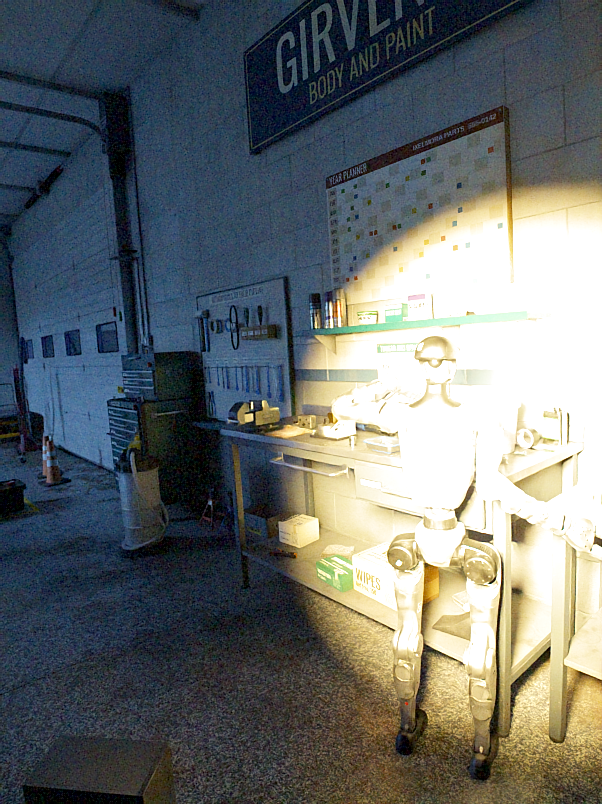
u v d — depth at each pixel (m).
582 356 1.827
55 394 7.236
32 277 7.489
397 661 1.579
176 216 4.004
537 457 1.669
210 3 3.322
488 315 1.875
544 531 2.014
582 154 1.739
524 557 2.093
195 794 1.473
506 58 1.894
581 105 1.719
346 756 1.587
